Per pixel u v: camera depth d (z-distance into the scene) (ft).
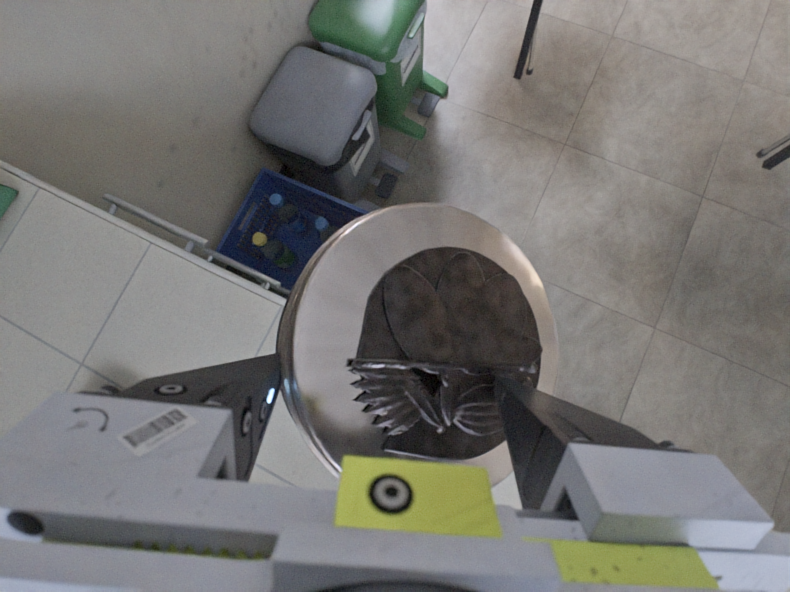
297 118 3.212
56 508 0.229
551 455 0.372
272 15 3.196
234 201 3.752
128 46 2.271
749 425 3.713
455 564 0.202
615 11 4.664
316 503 0.257
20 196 1.364
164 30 2.428
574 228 4.205
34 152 2.056
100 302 1.264
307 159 3.298
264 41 3.238
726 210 4.116
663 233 4.121
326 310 0.492
